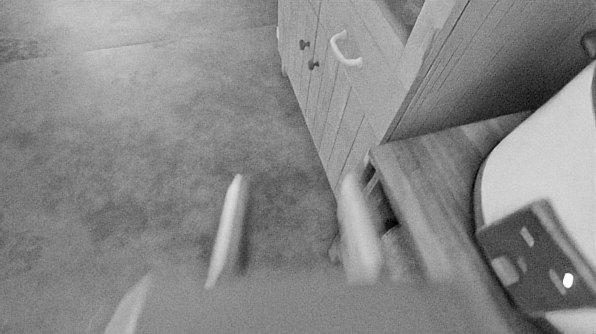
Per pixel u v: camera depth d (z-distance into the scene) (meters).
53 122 1.358
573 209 0.292
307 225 1.196
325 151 1.085
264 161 1.323
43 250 1.099
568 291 0.300
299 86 1.225
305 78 1.119
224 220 0.122
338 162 0.977
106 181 1.238
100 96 1.441
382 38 0.574
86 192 1.211
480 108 0.668
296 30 1.091
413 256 0.969
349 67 0.740
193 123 1.397
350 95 0.771
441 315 0.080
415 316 0.080
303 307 0.082
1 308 1.005
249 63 1.597
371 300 0.083
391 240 0.940
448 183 0.492
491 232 0.376
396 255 0.967
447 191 0.485
